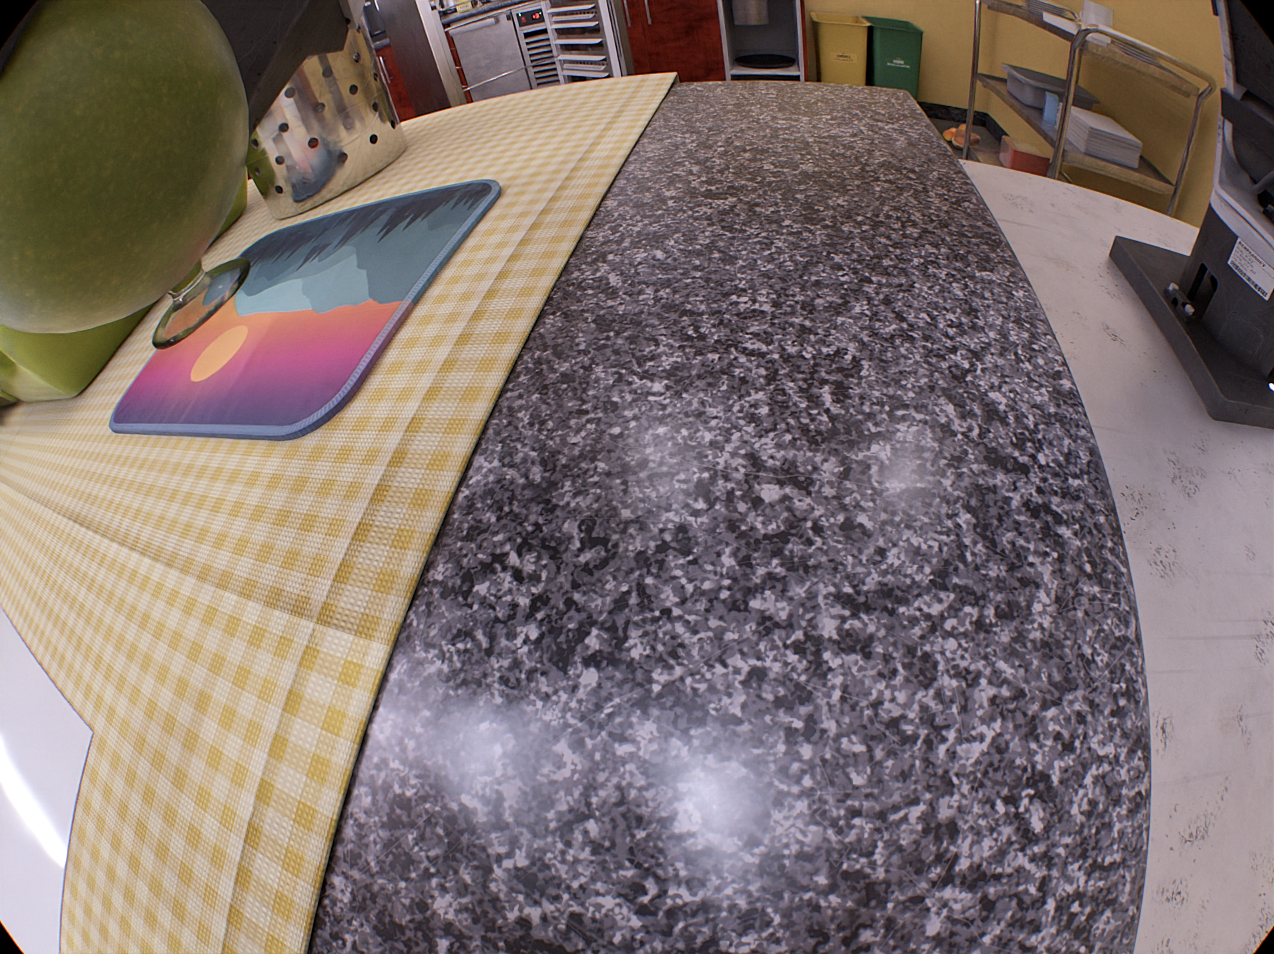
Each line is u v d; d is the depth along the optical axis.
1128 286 0.223
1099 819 0.058
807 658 0.088
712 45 1.937
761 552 0.101
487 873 0.073
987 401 0.112
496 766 0.085
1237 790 0.082
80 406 0.212
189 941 0.060
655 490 0.112
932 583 0.091
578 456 0.121
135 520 0.138
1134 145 0.852
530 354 0.144
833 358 0.126
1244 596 0.118
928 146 0.198
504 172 0.228
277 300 0.194
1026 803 0.065
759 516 0.105
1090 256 0.242
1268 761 0.080
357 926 0.068
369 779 0.085
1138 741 0.063
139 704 0.097
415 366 0.148
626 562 0.104
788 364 0.127
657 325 0.142
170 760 0.087
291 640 0.102
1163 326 0.197
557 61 1.722
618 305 0.150
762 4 1.749
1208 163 0.691
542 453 0.123
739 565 0.100
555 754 0.085
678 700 0.087
